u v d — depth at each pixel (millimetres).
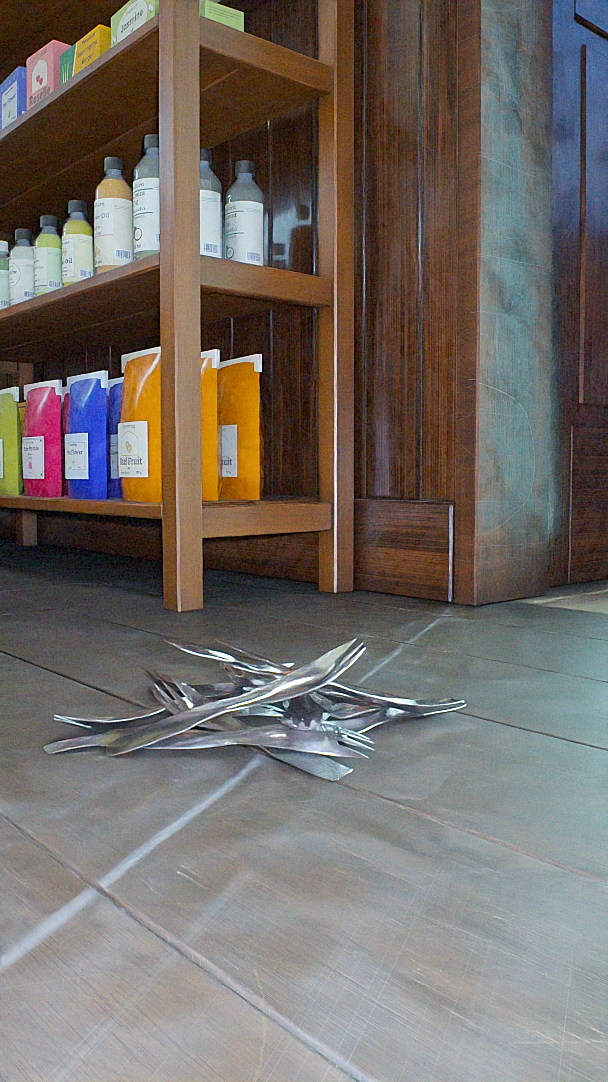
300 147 1431
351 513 1345
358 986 314
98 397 1388
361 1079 267
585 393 1379
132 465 1281
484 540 1208
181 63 1107
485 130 1163
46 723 647
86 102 1368
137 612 1163
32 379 2184
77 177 1725
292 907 372
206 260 1159
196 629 1038
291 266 1463
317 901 378
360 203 1335
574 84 1328
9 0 1608
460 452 1209
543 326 1270
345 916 365
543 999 304
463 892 385
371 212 1319
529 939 345
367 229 1327
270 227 1502
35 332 1694
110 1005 302
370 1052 277
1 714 671
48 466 1523
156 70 1259
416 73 1238
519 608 1192
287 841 440
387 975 321
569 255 1326
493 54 1166
